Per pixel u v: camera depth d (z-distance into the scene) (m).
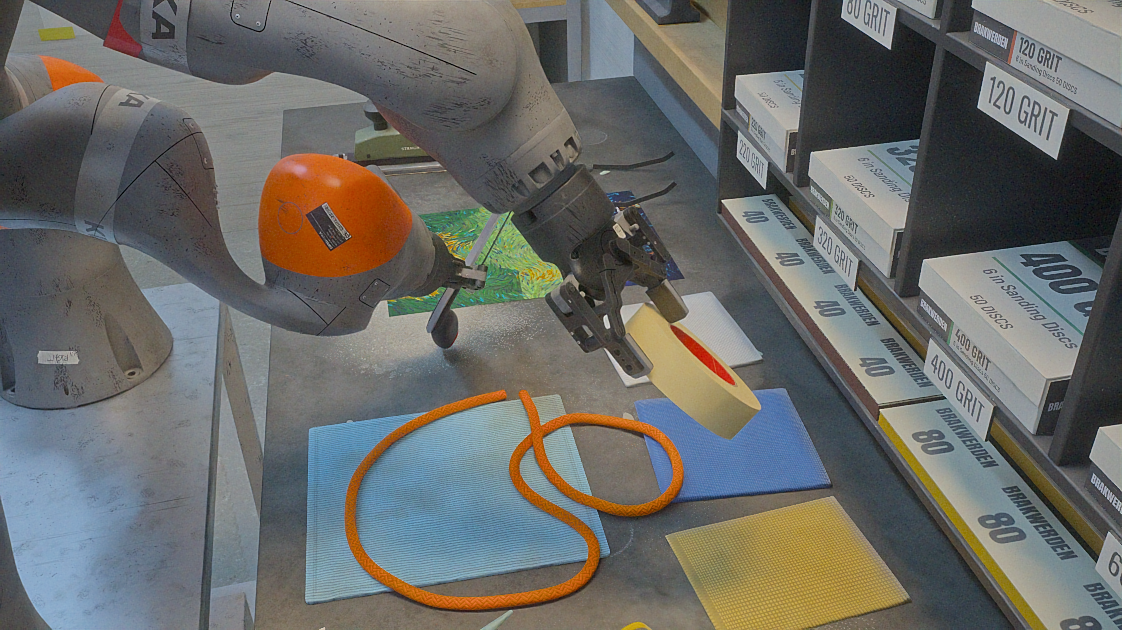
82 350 1.376
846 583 0.976
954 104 0.757
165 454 1.302
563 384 1.261
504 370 1.290
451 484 1.108
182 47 0.743
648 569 1.003
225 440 2.613
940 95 0.751
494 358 1.312
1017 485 0.825
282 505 1.094
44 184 0.863
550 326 1.371
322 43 0.712
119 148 0.865
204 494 1.237
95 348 1.384
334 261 0.896
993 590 0.761
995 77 0.671
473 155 0.779
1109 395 0.640
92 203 0.873
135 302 1.439
